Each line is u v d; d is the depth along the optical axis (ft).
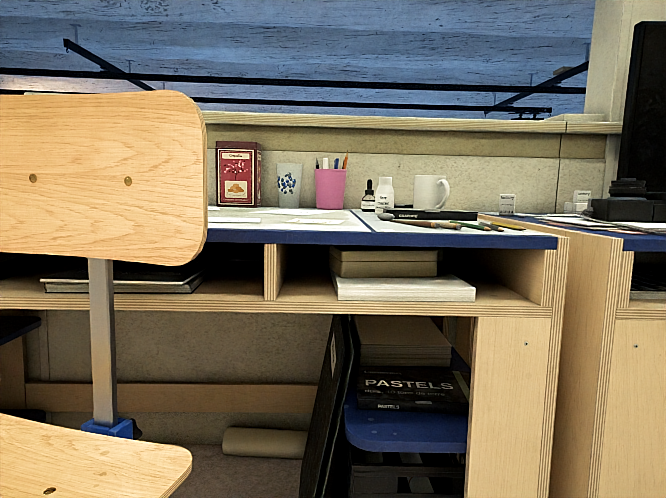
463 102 21.272
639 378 2.389
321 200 4.324
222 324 4.769
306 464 3.982
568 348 2.660
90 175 1.873
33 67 17.309
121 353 4.781
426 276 2.619
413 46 13.967
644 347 2.368
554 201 4.689
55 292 2.337
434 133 4.590
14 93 16.045
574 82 17.711
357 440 2.538
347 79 17.560
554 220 3.153
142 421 4.883
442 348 3.553
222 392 4.784
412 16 10.820
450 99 21.156
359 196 4.632
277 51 14.132
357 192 4.627
